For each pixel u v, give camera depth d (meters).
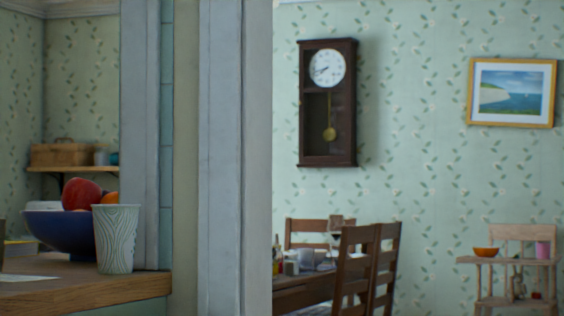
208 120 1.697
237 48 1.685
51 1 6.010
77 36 6.047
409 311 5.321
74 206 1.982
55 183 6.067
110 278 1.572
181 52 1.736
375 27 5.430
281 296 3.707
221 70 1.693
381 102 5.406
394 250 4.614
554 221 5.087
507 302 4.757
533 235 5.005
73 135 6.035
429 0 5.336
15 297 1.316
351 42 5.374
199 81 1.703
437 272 5.277
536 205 5.119
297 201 5.548
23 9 5.909
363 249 4.843
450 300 5.250
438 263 5.277
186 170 1.726
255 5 1.734
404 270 5.336
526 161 5.142
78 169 5.764
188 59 1.731
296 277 3.713
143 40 1.744
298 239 5.540
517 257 4.704
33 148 5.873
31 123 5.994
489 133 5.209
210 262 1.689
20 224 5.884
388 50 5.402
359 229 4.014
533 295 4.921
